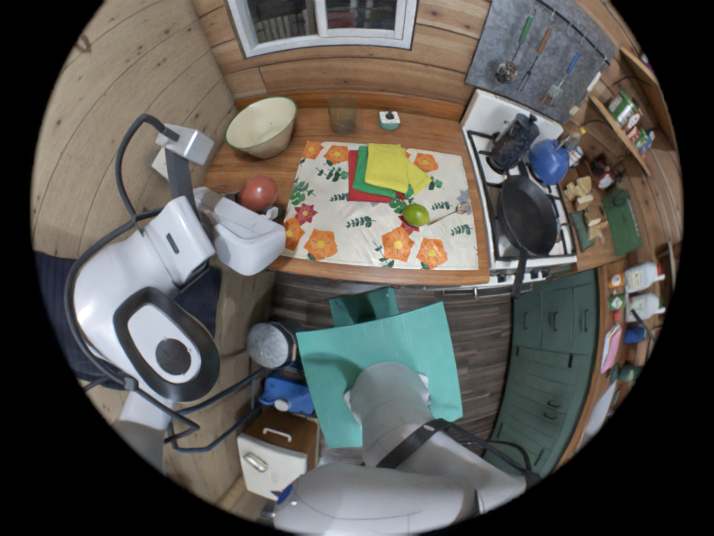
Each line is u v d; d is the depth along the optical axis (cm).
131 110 21.4
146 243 10.7
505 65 35.7
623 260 34.4
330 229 48.3
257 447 34.0
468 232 47.3
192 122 45.8
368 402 20.8
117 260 7.4
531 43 28.1
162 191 38.4
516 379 69.7
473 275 42.4
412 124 64.9
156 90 27.3
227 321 69.2
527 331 81.0
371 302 119.6
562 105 41.0
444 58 45.8
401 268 44.1
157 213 13.6
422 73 52.8
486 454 42.3
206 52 39.9
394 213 49.9
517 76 41.0
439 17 33.4
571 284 57.1
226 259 19.6
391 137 61.8
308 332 35.2
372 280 43.0
